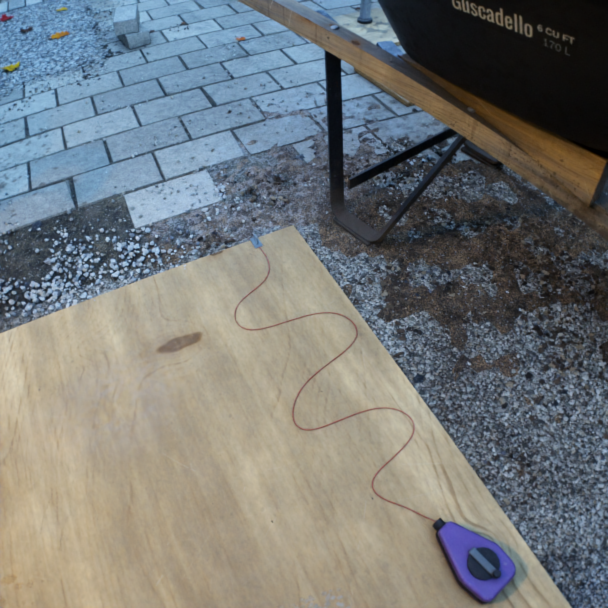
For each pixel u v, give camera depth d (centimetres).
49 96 175.2
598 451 81.7
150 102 166.0
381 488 79.9
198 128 153.0
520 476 80.1
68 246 119.7
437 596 68.4
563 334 98.4
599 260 111.5
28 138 156.8
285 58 184.1
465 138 89.2
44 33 218.1
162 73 180.7
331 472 82.1
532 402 88.6
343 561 72.6
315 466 82.9
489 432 85.6
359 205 125.7
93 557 73.3
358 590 69.7
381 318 103.0
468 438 85.2
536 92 65.8
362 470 82.1
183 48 195.1
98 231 124.4
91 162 144.2
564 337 97.7
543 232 118.0
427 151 141.6
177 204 129.2
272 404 90.8
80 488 80.8
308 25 98.1
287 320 103.0
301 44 193.0
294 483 81.1
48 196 134.5
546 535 73.3
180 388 93.4
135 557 73.5
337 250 116.0
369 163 137.2
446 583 69.5
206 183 134.4
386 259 113.6
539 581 68.5
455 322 101.4
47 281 113.9
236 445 85.8
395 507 77.8
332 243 117.3
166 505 79.0
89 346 100.2
